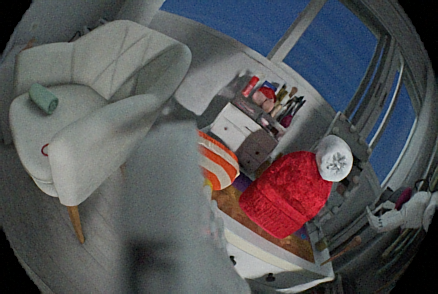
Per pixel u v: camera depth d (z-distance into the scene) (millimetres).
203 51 714
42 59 153
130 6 653
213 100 775
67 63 289
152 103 326
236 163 413
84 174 170
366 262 311
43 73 189
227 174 356
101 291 187
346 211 675
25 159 94
